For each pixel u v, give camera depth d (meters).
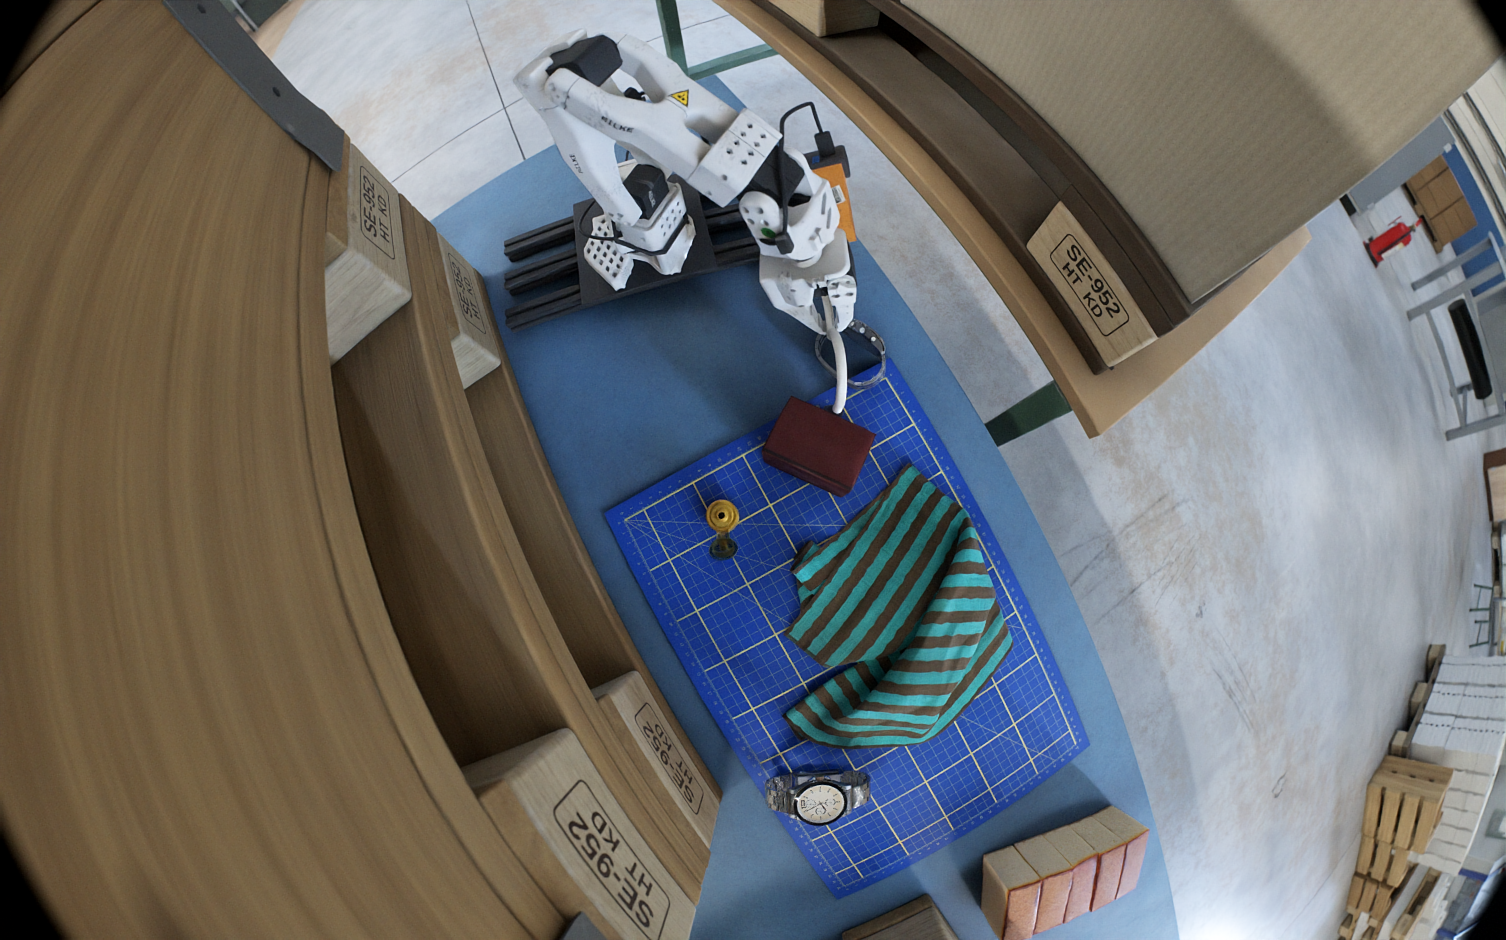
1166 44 0.151
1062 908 0.272
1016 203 0.411
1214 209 0.197
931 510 0.405
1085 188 0.291
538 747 0.200
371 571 0.150
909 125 0.440
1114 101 0.219
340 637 0.118
